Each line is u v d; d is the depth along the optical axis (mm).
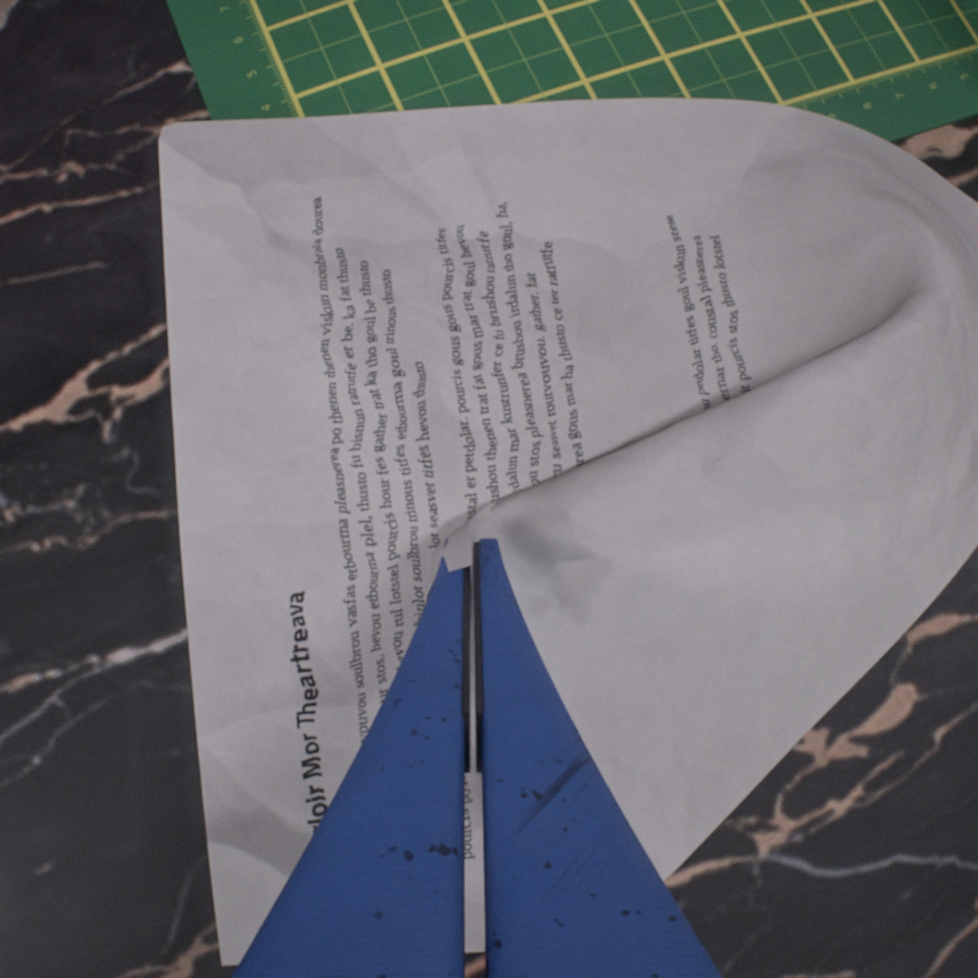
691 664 183
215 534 202
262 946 97
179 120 220
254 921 190
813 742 203
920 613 201
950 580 211
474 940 187
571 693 181
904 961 195
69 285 212
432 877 106
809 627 186
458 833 113
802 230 205
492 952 98
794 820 200
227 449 205
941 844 200
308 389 208
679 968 95
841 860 199
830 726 204
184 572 200
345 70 222
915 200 199
